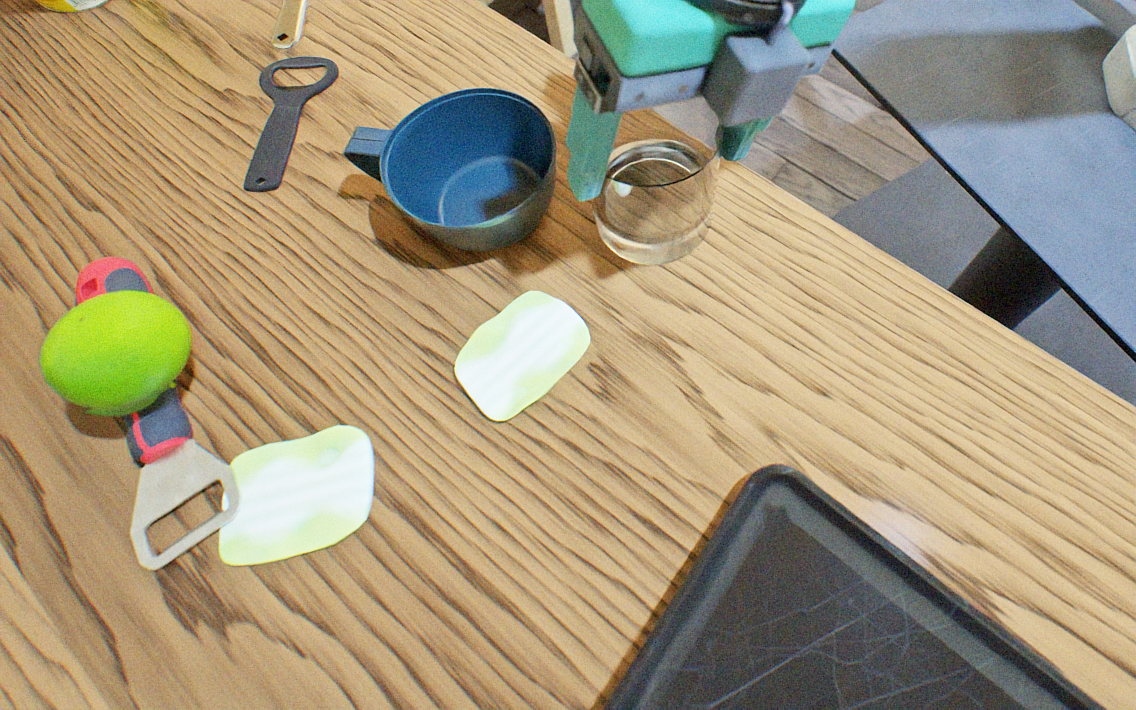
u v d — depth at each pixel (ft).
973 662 0.995
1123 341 1.730
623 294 1.337
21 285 1.312
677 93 0.911
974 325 1.321
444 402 1.208
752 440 1.186
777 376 1.252
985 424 1.213
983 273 3.271
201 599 1.030
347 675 0.982
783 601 1.033
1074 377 1.267
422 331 1.282
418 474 1.139
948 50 2.306
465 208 1.431
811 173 4.855
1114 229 1.914
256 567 1.056
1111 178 2.016
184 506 1.102
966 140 2.083
